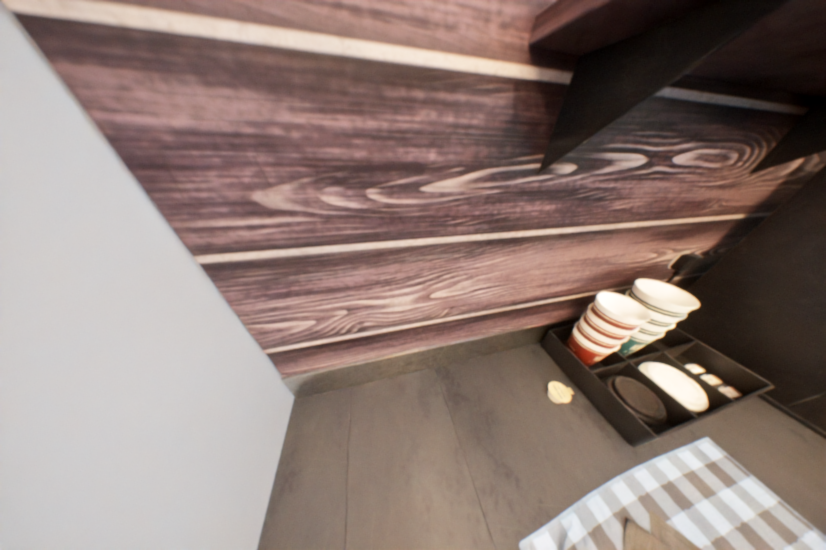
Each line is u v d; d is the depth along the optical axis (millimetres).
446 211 238
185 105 140
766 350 398
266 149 165
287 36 134
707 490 296
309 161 177
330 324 297
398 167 197
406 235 243
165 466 157
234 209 183
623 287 463
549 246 319
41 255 110
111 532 124
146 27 119
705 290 463
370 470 303
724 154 299
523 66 176
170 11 118
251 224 194
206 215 181
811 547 255
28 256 106
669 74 131
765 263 388
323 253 230
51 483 105
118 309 140
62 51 117
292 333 289
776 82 228
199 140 152
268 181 178
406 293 300
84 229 128
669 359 423
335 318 293
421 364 423
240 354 254
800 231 353
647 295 376
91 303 127
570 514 272
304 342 306
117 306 140
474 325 398
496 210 255
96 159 138
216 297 227
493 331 430
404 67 157
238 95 144
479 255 292
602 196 286
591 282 415
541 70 181
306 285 249
